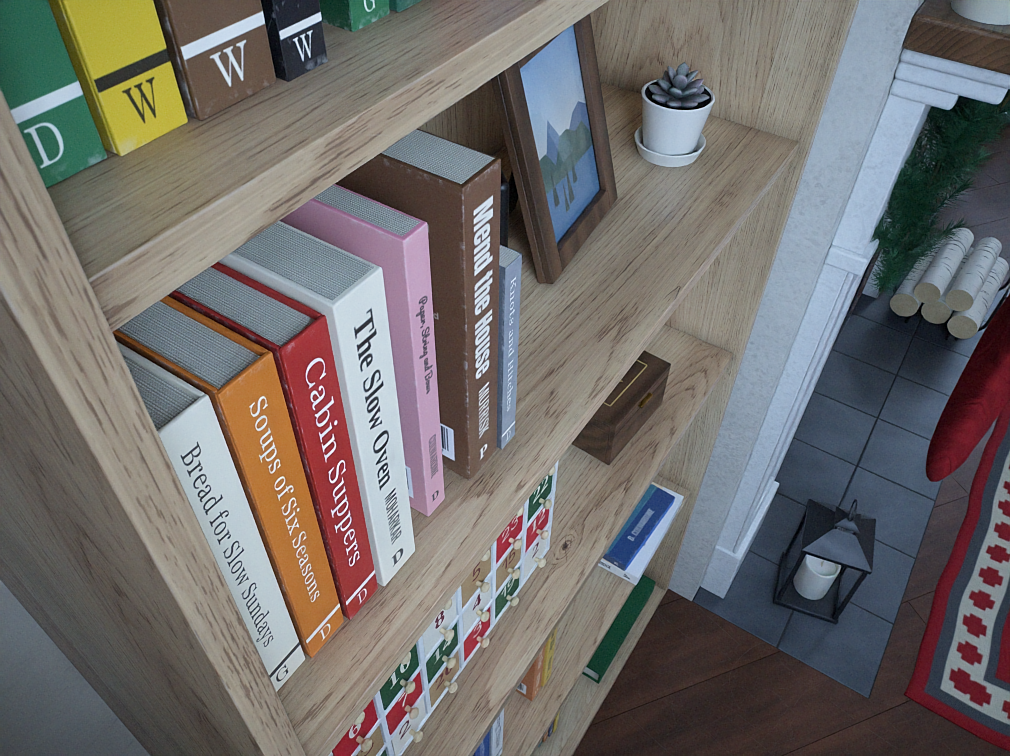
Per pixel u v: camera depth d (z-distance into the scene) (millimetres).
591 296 738
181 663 339
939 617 1781
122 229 214
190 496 335
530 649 863
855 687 1672
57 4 209
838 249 1136
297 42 271
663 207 841
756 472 1508
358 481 447
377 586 524
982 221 2871
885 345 2405
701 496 1561
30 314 176
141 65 232
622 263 773
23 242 168
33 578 453
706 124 966
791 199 992
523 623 884
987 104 986
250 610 413
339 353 373
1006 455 2110
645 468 1038
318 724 465
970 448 1244
